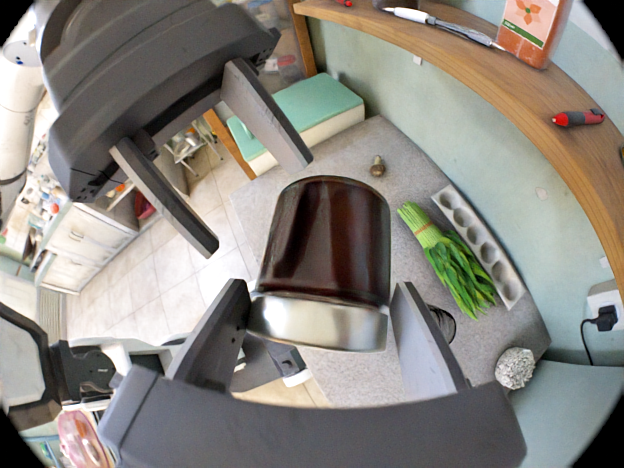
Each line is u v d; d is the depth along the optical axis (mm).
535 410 155
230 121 580
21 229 971
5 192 73
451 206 429
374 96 554
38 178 911
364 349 74
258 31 64
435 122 403
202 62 60
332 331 73
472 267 338
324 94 543
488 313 333
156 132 82
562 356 214
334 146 558
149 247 1591
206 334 63
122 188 1279
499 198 335
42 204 952
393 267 416
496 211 358
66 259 1216
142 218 1662
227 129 700
